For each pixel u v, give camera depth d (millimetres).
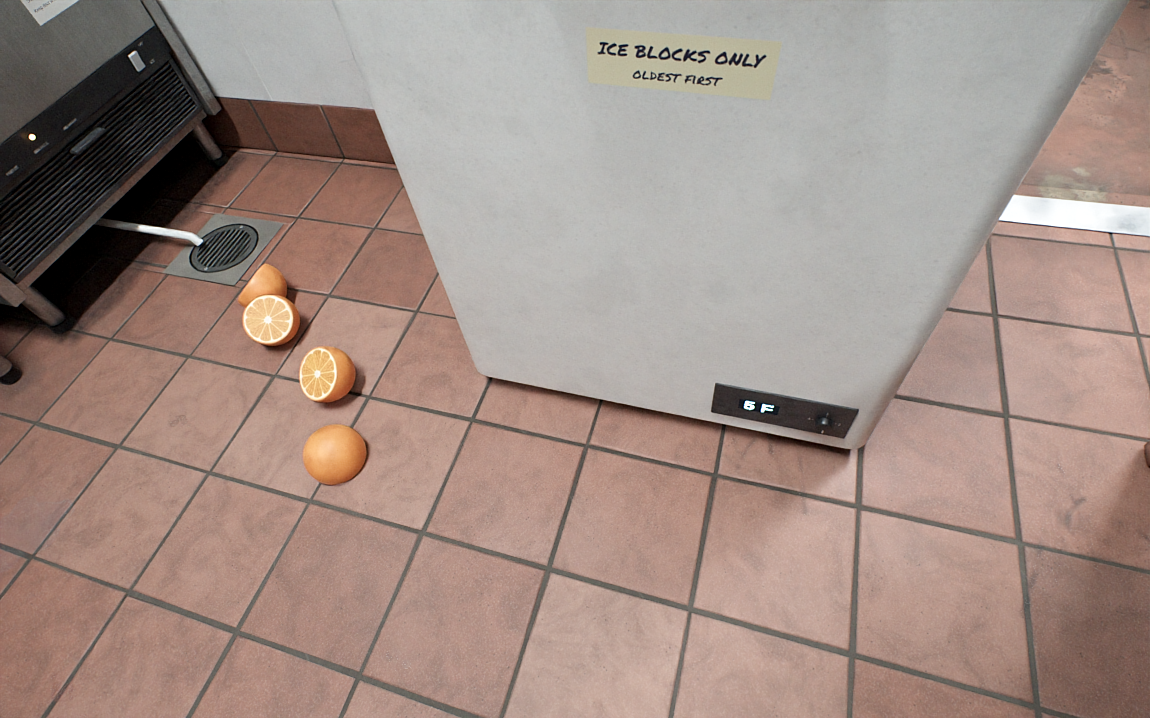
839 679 774
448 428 1058
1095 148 1280
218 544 979
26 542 1021
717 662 801
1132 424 925
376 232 1383
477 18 544
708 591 854
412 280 1280
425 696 818
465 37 562
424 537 947
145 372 1214
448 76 601
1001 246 1155
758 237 645
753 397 872
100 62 1239
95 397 1191
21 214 1166
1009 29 432
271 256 1376
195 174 1599
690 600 851
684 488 945
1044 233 1162
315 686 840
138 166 1362
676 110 557
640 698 786
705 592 853
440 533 948
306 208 1467
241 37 1361
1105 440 915
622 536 913
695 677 794
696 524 911
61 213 1231
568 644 834
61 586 967
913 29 449
